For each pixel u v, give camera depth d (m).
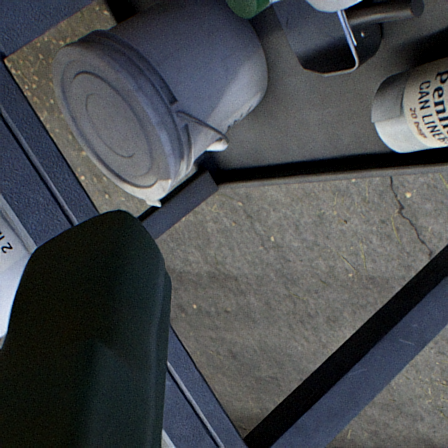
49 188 0.579
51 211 0.580
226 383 2.833
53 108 2.344
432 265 0.838
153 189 1.295
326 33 1.143
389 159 1.223
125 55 1.157
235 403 2.900
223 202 2.040
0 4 0.535
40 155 0.568
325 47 1.159
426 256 1.633
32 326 0.093
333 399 0.759
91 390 0.073
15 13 0.541
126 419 0.077
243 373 2.672
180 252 2.399
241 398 2.829
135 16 1.228
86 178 2.509
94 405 0.072
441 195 1.486
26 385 0.077
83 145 1.363
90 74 1.195
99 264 0.096
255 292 2.241
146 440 0.079
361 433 2.364
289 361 2.379
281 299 2.166
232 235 2.119
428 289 0.806
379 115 1.047
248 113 1.400
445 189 1.468
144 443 0.079
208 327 2.621
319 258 1.908
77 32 1.975
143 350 0.088
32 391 0.075
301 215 1.842
